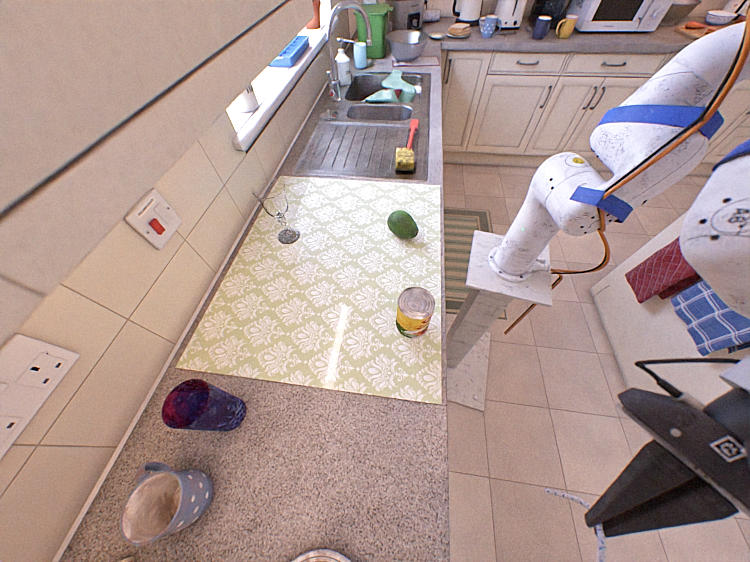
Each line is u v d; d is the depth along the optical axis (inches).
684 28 66.89
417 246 29.24
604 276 68.91
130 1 6.28
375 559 15.72
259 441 19.27
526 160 94.14
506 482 45.72
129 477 18.28
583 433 49.47
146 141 6.97
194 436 19.56
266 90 35.15
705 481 7.99
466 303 39.06
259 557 15.89
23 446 14.11
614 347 57.58
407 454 18.59
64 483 16.11
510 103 78.72
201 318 25.05
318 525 16.63
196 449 19.10
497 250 28.77
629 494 8.71
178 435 19.63
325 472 18.14
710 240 7.99
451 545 41.53
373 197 34.11
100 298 17.09
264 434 19.52
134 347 19.65
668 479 8.17
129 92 6.45
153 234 19.91
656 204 83.55
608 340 59.32
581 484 45.30
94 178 5.90
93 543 16.44
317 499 17.34
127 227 18.32
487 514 43.46
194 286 24.84
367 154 40.16
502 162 95.91
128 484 18.06
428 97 49.82
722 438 7.44
